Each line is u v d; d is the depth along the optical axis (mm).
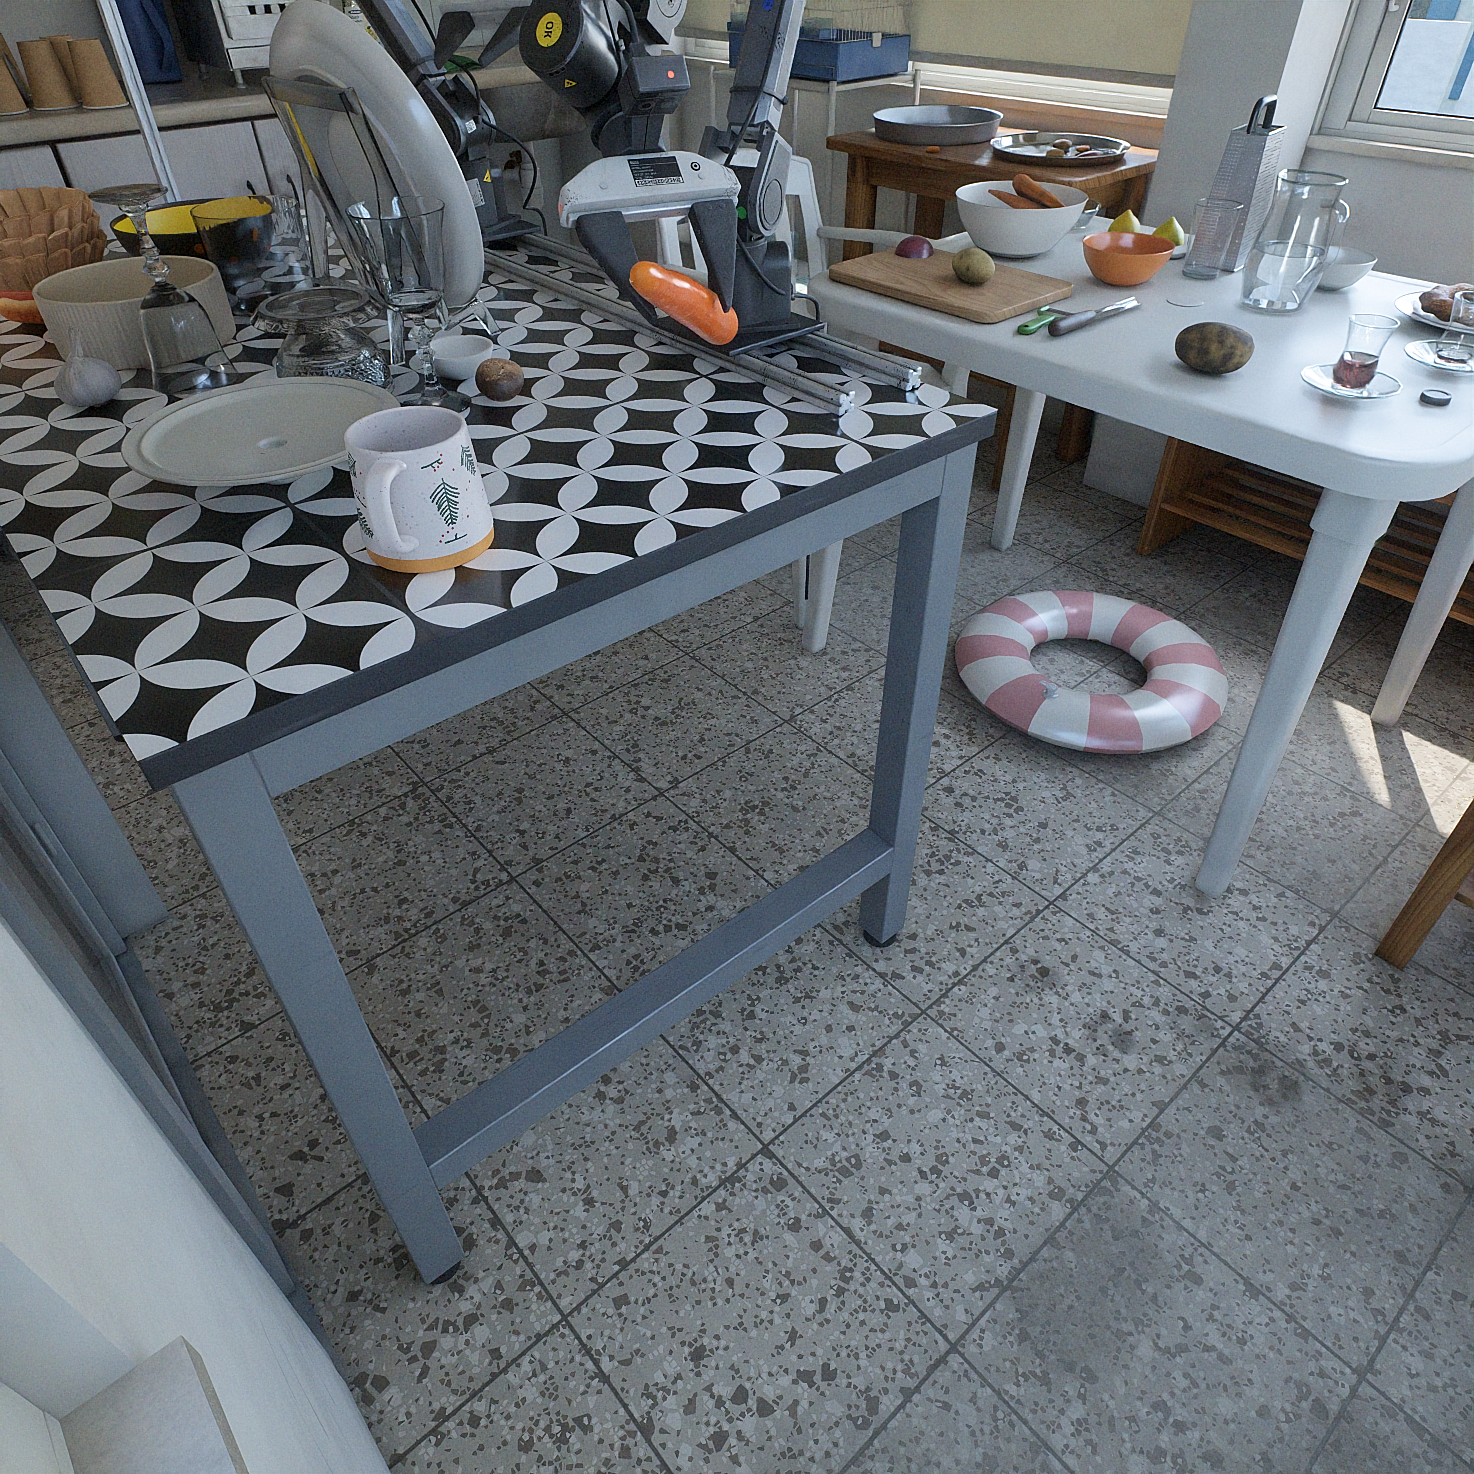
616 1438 1011
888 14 2686
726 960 1190
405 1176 979
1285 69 1922
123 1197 483
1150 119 2327
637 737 1863
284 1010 792
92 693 1788
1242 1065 1324
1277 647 1307
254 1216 1114
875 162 2495
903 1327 1086
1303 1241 1150
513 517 816
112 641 684
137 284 1195
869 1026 1377
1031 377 1354
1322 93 2069
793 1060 1338
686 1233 1166
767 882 1583
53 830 1357
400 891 1578
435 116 1342
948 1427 1014
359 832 1680
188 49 2409
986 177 2212
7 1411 302
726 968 1193
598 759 1816
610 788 1756
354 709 678
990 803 1714
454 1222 1179
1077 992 1416
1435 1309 1093
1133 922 1511
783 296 1081
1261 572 2288
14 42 2300
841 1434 1011
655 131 784
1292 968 1443
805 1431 1013
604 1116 1280
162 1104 866
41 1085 445
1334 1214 1173
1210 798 1717
